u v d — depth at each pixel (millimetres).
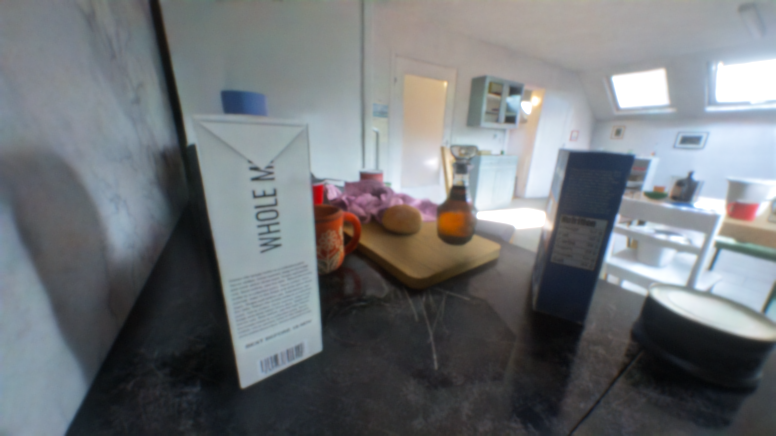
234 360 243
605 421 201
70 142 238
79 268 223
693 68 4027
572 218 284
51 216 199
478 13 2837
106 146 307
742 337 220
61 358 188
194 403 204
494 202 4174
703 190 4815
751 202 1369
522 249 512
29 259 173
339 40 958
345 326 290
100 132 298
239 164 174
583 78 5133
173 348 254
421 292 358
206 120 158
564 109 4879
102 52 338
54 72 231
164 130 614
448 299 345
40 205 190
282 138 184
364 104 1075
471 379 231
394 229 506
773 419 207
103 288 255
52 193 204
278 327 221
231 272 188
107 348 246
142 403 203
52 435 171
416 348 263
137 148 411
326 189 672
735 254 2790
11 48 187
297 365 239
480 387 224
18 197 172
